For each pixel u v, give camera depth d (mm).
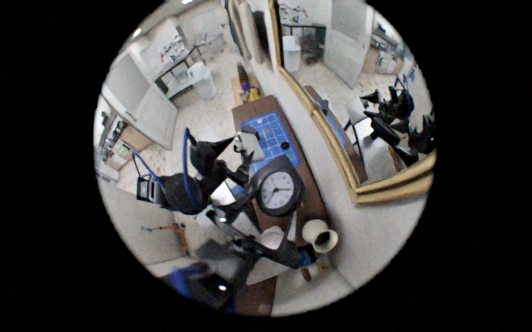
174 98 2567
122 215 355
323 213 442
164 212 1092
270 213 168
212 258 56
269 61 588
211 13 2413
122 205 427
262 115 722
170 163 1637
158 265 354
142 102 1104
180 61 1644
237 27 590
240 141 323
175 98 2548
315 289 232
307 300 154
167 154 1734
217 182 233
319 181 488
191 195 132
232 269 52
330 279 269
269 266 400
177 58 1959
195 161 183
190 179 158
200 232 1111
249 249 124
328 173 376
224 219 153
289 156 584
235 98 1334
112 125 1168
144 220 666
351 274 169
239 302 198
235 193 1168
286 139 629
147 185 182
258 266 405
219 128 1762
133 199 648
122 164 1787
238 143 301
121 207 397
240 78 1308
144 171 1674
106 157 1183
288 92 515
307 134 476
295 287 314
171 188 138
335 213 368
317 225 320
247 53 831
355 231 221
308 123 428
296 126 589
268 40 439
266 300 218
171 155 1706
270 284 398
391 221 90
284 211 157
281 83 559
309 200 482
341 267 283
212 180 225
